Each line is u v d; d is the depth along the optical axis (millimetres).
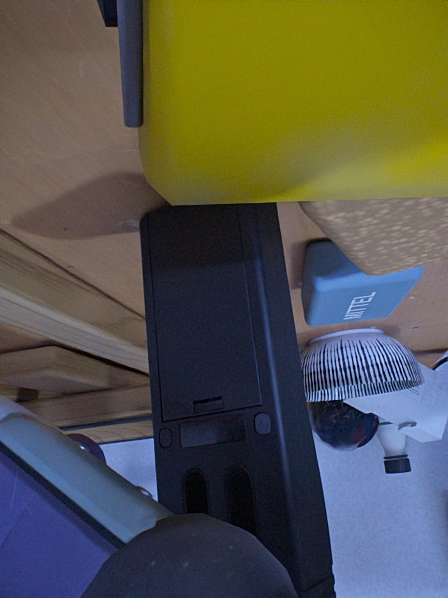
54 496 51
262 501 135
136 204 173
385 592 1209
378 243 134
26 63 109
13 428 58
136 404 386
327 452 1316
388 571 1218
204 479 157
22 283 183
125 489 53
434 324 419
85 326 228
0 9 96
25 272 186
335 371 377
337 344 391
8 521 50
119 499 50
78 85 117
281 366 143
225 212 159
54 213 173
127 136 137
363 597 1216
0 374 332
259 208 157
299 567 127
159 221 174
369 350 380
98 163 147
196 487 153
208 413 149
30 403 405
